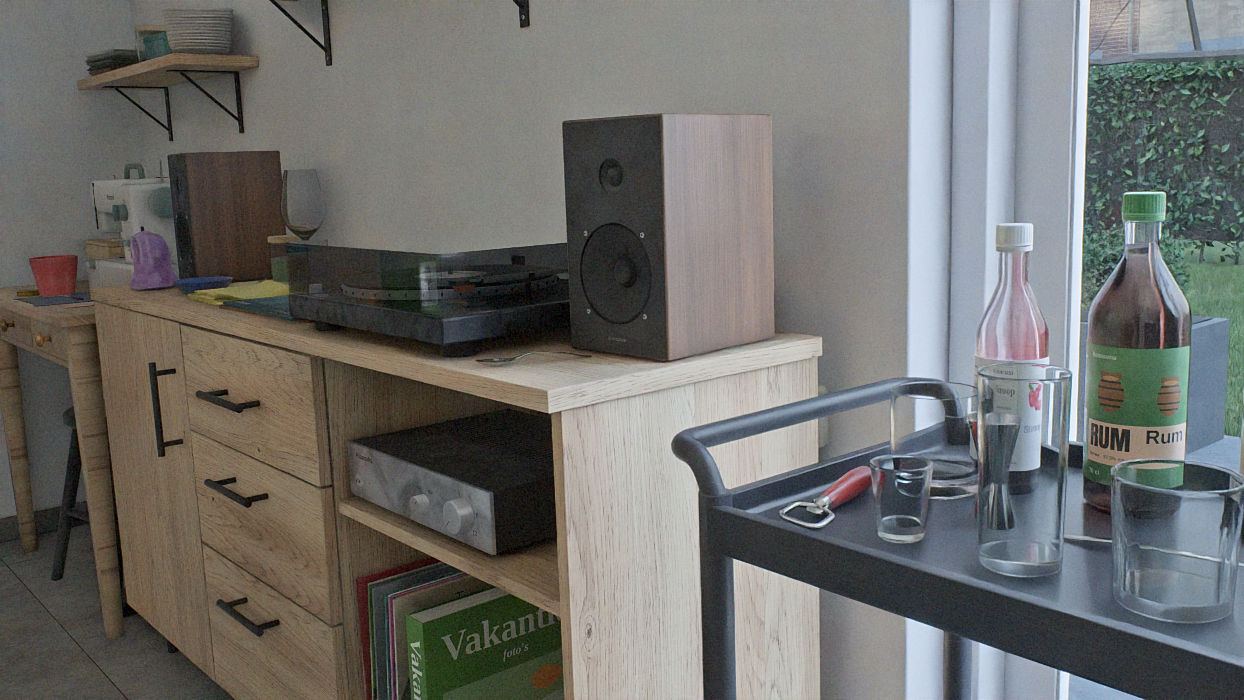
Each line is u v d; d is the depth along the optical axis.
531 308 1.339
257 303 1.845
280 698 1.774
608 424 1.162
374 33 2.205
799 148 1.416
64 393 3.279
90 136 3.255
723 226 1.261
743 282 1.296
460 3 1.960
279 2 2.516
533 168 1.858
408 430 1.604
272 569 1.728
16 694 2.246
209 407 1.851
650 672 1.239
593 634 1.178
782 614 1.378
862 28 1.319
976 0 1.289
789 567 0.871
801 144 1.413
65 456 3.298
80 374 2.390
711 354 1.265
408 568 1.645
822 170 1.392
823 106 1.378
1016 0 1.310
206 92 2.701
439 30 2.023
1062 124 1.291
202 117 2.965
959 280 1.354
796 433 1.361
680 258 1.214
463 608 1.518
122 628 2.510
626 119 1.211
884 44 1.298
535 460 1.416
